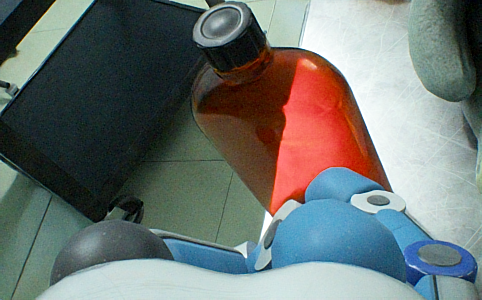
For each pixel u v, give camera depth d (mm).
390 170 453
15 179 1940
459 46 406
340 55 532
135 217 1632
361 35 535
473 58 423
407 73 494
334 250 93
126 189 1728
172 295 73
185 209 1607
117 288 74
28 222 1812
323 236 95
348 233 94
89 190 1509
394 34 521
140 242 89
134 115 1590
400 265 96
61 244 1714
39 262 1710
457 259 143
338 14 560
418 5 421
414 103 476
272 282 77
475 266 141
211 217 1561
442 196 425
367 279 77
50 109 1743
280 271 80
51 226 1767
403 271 97
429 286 133
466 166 430
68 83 1775
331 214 98
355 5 557
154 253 90
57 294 77
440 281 134
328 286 74
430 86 414
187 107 1808
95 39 1838
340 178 188
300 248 96
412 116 470
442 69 404
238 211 1538
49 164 1334
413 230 158
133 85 1655
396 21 528
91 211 1474
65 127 1674
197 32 290
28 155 1285
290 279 77
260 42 290
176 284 75
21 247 1768
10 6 1192
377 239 95
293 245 98
